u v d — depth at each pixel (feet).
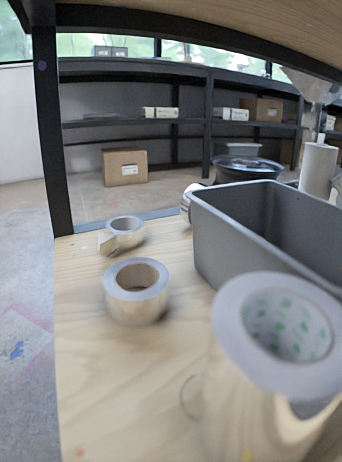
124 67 4.807
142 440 0.772
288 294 0.714
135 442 0.763
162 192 5.566
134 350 1.128
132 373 1.018
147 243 2.053
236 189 1.790
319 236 1.586
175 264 1.790
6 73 5.372
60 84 6.151
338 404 0.450
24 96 5.809
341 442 0.715
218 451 0.637
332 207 1.476
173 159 8.398
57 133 1.818
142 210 4.581
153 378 1.002
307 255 1.689
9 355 1.729
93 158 7.339
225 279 1.379
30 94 5.867
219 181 4.916
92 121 4.920
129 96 7.170
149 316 1.251
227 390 0.535
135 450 0.739
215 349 0.572
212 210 1.309
